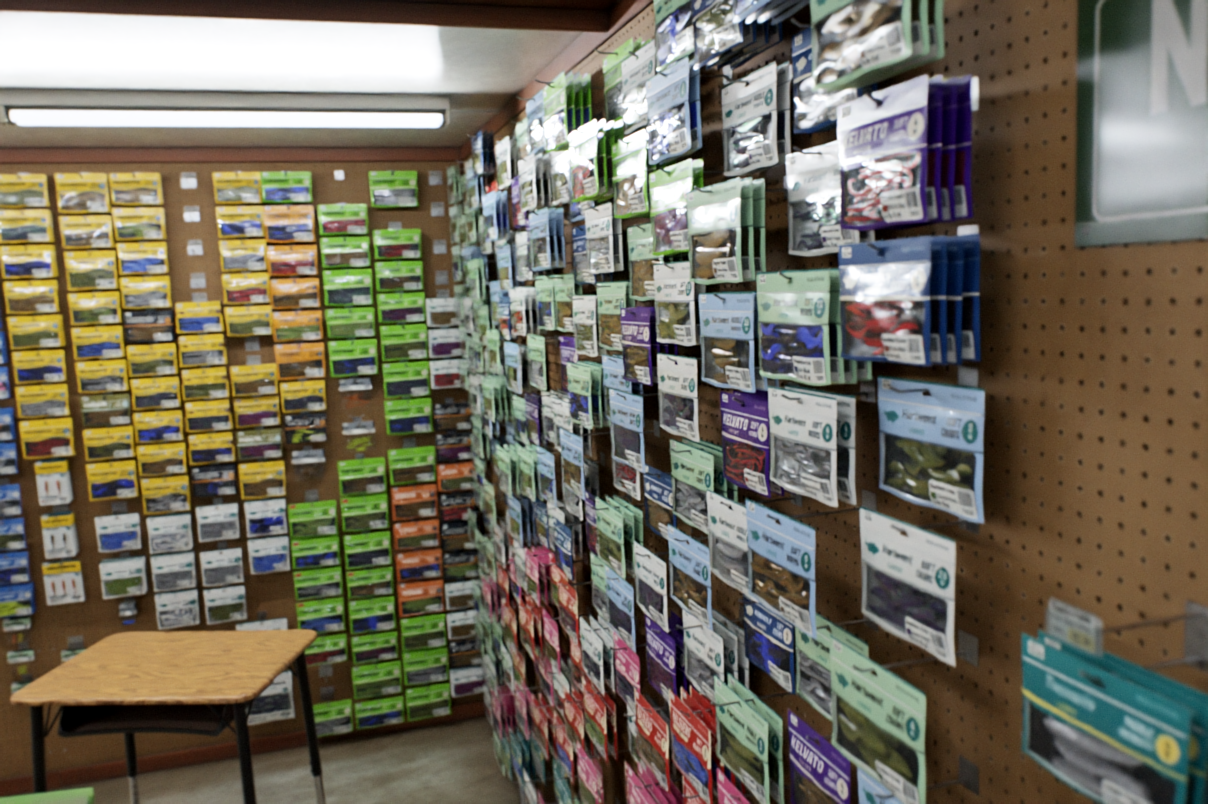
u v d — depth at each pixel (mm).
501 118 3293
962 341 1014
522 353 3009
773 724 1458
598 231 1986
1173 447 844
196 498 3933
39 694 2587
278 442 3935
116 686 2619
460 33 2307
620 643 2148
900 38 940
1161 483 859
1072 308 942
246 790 2571
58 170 3676
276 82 2738
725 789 1581
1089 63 894
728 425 1514
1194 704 734
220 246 3804
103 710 2776
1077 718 819
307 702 2978
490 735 4175
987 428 1073
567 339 2434
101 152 3708
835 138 1323
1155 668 816
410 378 4054
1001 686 1084
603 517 2103
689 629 1762
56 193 3682
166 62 2459
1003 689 1081
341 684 4177
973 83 1050
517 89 2977
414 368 4060
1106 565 926
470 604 4223
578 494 2202
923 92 958
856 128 1074
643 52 1750
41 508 3772
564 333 2747
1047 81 950
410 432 4078
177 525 3849
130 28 2146
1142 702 758
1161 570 866
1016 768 1070
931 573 1042
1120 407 896
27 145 3591
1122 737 775
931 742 1218
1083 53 900
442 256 4124
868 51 985
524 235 2750
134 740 3056
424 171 4068
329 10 1994
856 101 1070
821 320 1173
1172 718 732
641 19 1985
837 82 1054
